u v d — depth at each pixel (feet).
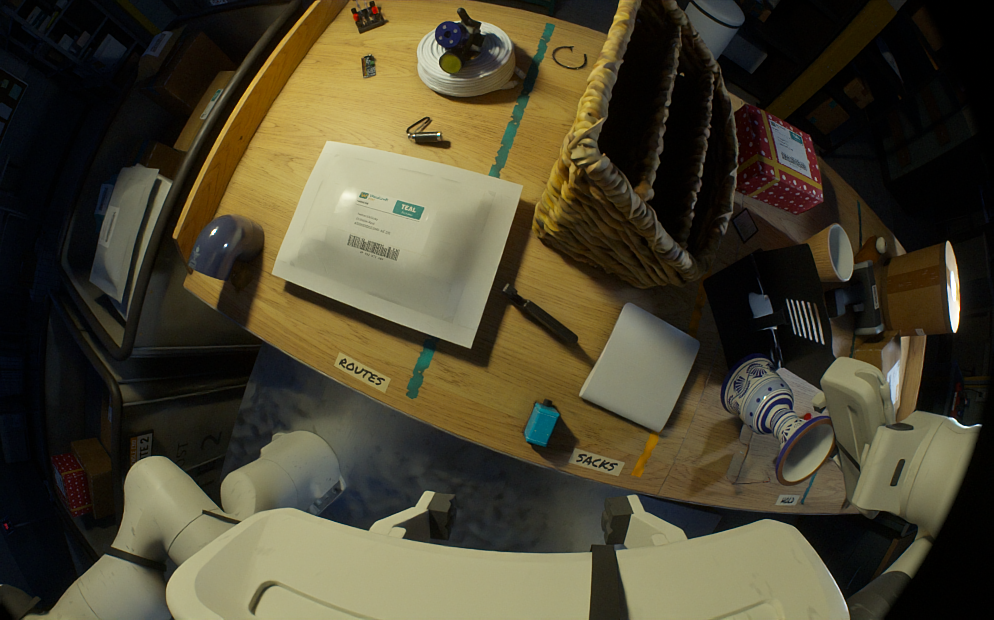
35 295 3.908
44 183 6.315
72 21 3.352
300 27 1.763
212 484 2.886
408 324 1.495
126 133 2.461
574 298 1.520
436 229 1.416
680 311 1.441
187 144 2.241
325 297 1.665
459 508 1.806
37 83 4.143
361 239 1.453
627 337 1.405
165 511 0.783
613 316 1.485
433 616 0.188
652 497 1.661
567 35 1.738
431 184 1.523
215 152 1.654
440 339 1.568
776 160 1.182
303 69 1.935
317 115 1.845
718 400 1.340
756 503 1.174
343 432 1.959
